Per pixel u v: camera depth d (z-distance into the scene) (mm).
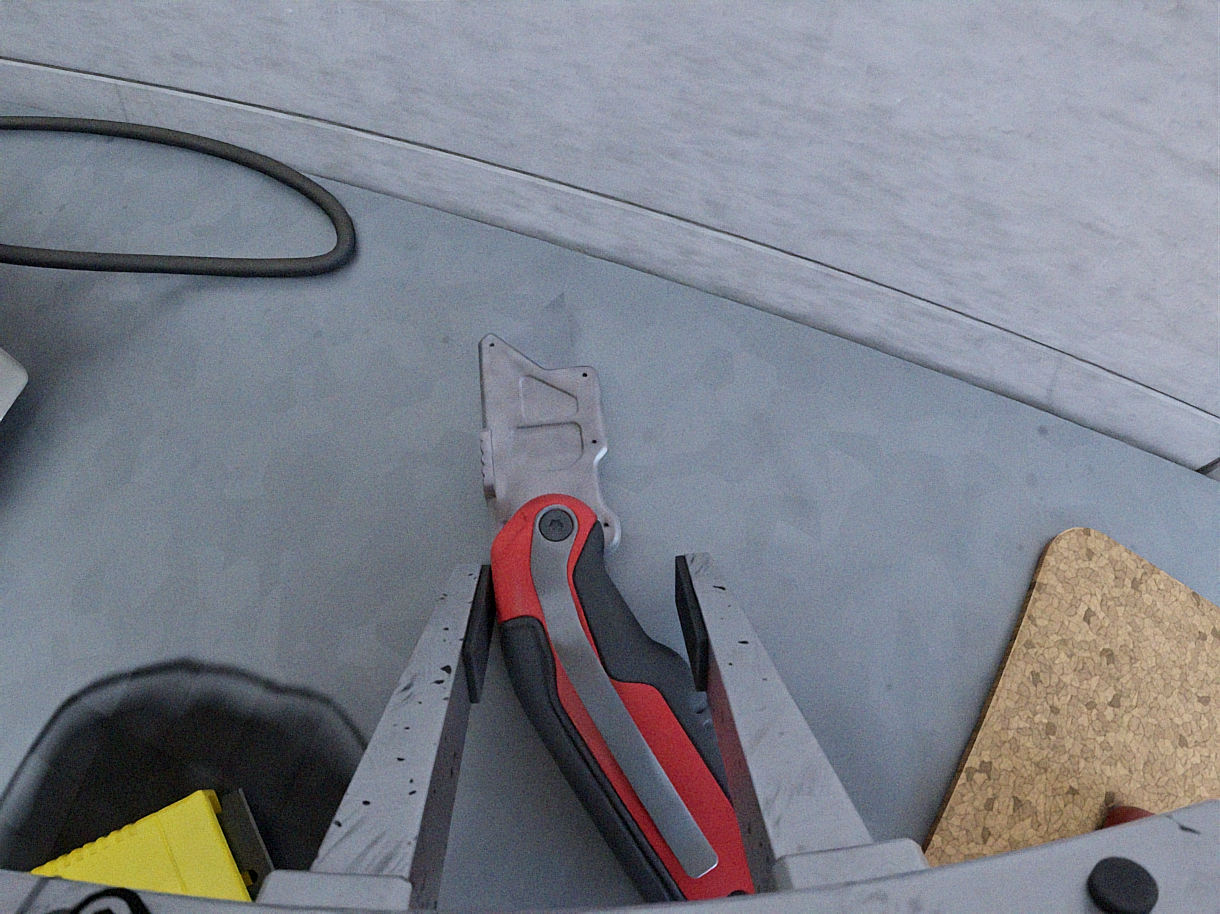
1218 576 170
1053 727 150
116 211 209
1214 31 93
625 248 206
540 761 147
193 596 158
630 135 166
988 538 173
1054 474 181
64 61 208
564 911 54
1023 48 111
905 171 146
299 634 156
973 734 151
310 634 156
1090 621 161
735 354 193
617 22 139
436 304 196
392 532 168
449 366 188
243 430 177
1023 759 146
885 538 172
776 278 193
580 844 140
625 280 202
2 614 152
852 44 125
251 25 171
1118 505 178
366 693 151
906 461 181
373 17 157
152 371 184
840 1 118
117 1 175
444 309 195
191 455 174
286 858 135
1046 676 155
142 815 135
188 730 144
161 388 182
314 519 168
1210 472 189
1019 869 53
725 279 202
